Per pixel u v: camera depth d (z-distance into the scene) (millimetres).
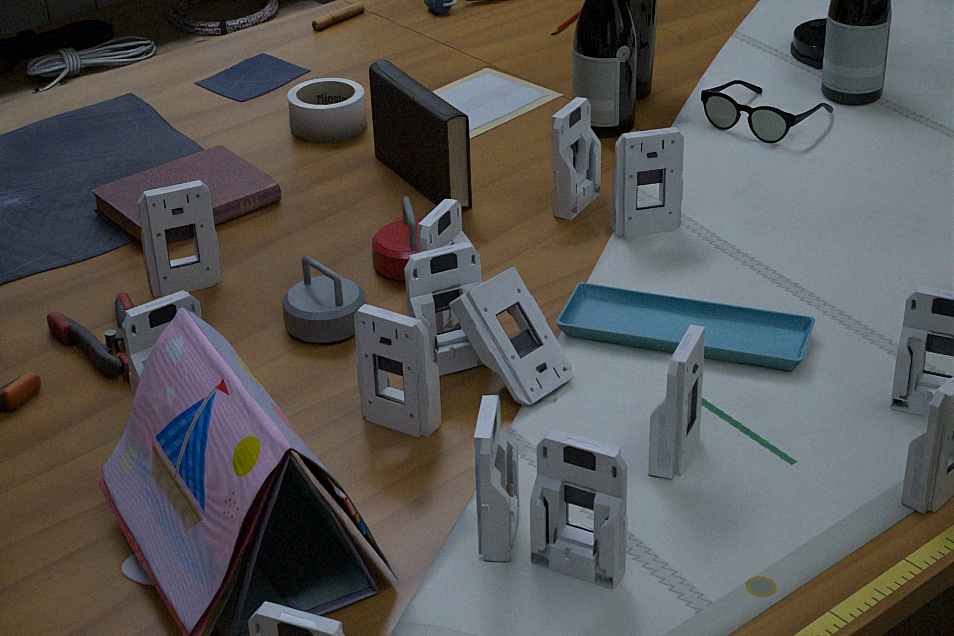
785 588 1372
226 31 4168
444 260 1629
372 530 1458
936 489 1437
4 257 1913
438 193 1975
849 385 1628
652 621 1343
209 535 1322
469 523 1461
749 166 2052
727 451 1540
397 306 1790
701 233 1907
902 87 2244
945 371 1643
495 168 2073
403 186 2039
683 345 1464
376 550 1401
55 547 1453
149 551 1387
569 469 1354
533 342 1637
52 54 4112
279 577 1393
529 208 1977
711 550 1418
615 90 2096
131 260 1899
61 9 4352
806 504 1468
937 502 1448
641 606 1359
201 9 4351
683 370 1445
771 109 2082
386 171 2076
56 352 1732
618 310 1755
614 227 1909
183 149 2149
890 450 1533
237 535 1280
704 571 1394
